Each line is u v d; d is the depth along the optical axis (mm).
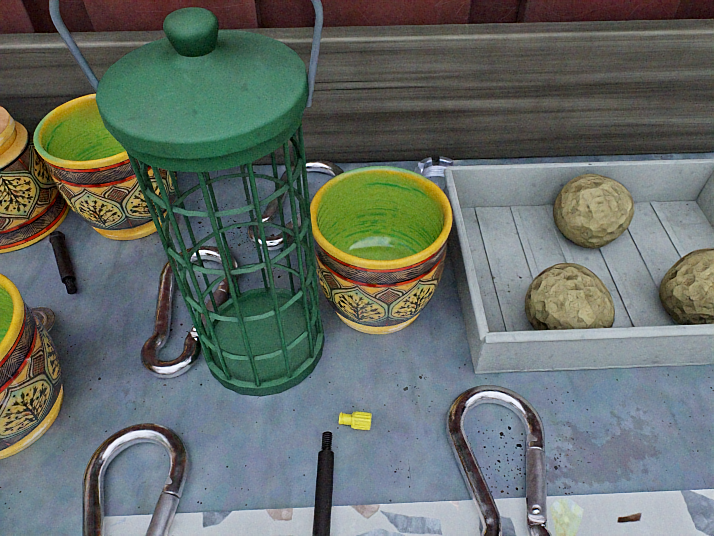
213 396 363
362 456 337
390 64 447
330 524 304
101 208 414
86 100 436
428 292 363
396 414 355
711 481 327
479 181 454
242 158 225
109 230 448
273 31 437
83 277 430
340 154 511
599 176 423
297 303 403
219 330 388
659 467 333
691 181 465
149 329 398
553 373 374
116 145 472
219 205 483
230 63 227
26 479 328
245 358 333
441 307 411
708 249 381
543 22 447
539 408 358
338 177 373
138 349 387
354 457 337
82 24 459
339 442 343
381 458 336
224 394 364
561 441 343
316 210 355
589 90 473
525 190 464
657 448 340
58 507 318
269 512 314
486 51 442
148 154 222
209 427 349
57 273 432
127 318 404
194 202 485
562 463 334
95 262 440
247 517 312
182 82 220
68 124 436
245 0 432
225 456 337
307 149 505
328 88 461
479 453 338
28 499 321
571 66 455
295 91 230
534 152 519
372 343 390
